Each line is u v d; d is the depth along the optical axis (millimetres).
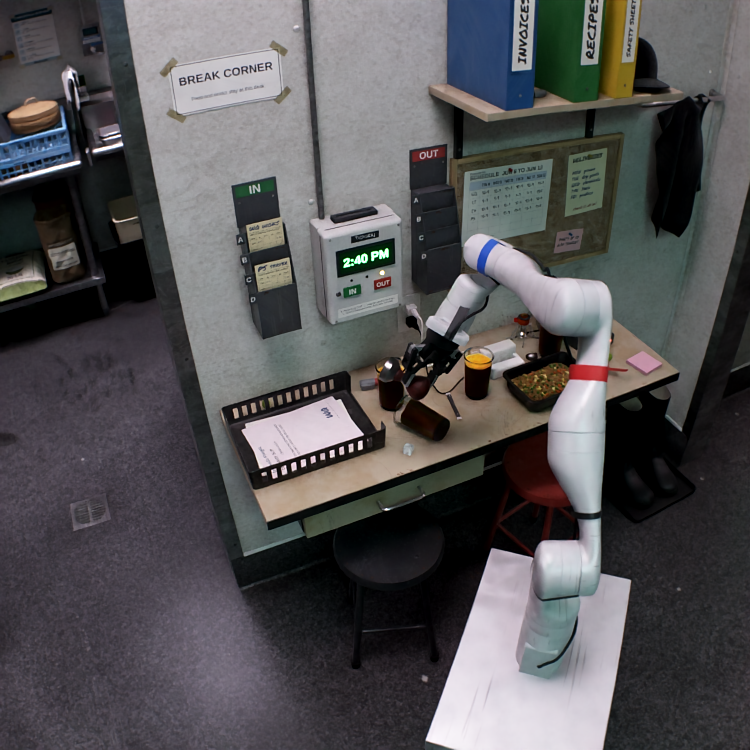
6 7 2973
